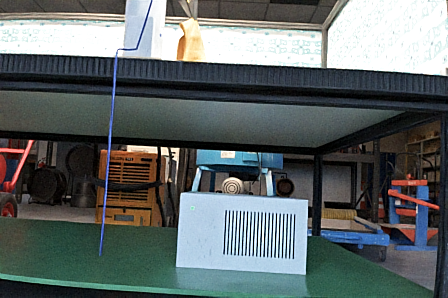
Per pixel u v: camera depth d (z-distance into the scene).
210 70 0.829
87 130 1.914
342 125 1.366
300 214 1.106
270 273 1.082
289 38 2.197
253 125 1.470
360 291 0.928
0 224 1.746
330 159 6.276
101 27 2.219
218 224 1.107
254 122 1.402
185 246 1.103
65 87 0.871
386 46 1.353
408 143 11.703
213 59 2.193
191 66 0.831
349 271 1.167
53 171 6.448
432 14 1.026
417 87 0.822
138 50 0.886
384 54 1.368
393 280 1.059
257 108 1.154
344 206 6.752
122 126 1.701
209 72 0.828
